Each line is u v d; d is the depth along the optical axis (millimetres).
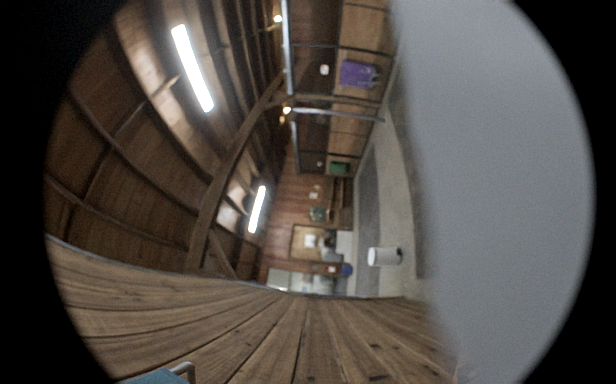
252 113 3160
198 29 980
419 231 1718
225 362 225
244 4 1504
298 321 733
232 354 275
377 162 3721
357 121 4144
